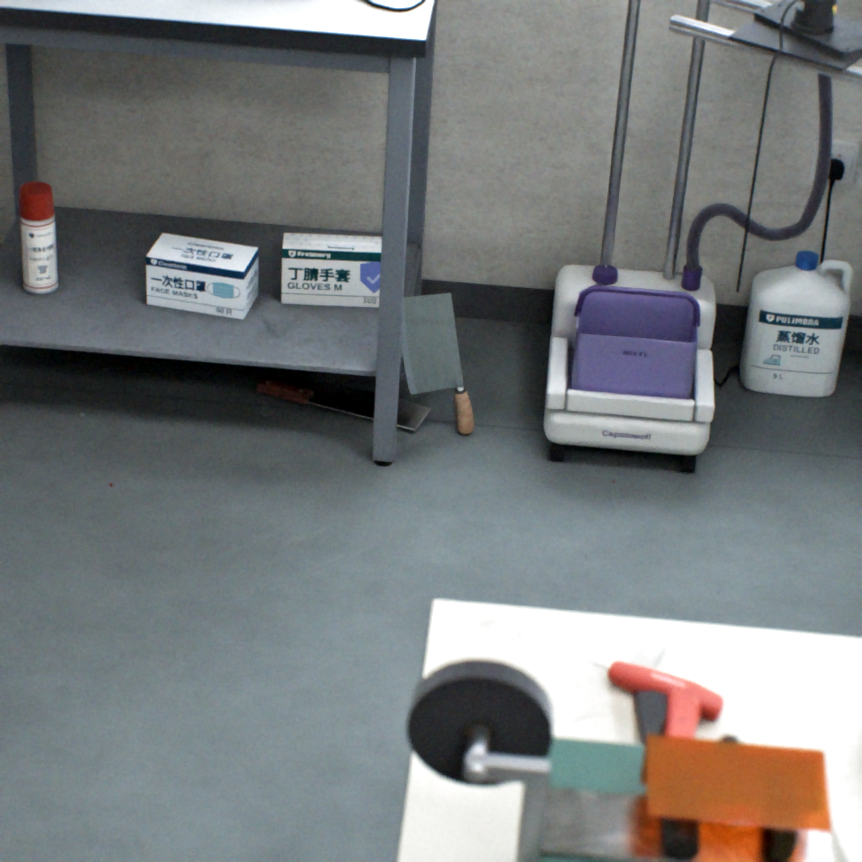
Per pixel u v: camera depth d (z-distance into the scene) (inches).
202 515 152.28
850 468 160.96
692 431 156.22
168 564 147.41
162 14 140.04
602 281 161.15
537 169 168.99
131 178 172.55
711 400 155.40
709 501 156.57
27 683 136.52
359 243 160.22
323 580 146.73
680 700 89.20
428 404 165.57
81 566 146.78
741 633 94.62
